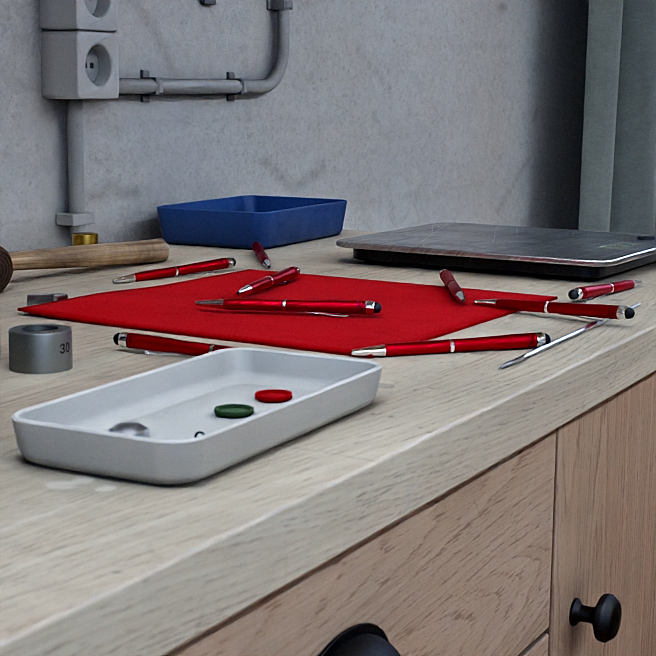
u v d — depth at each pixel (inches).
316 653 26.05
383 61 78.37
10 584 18.57
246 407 27.85
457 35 86.57
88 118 56.63
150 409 27.87
